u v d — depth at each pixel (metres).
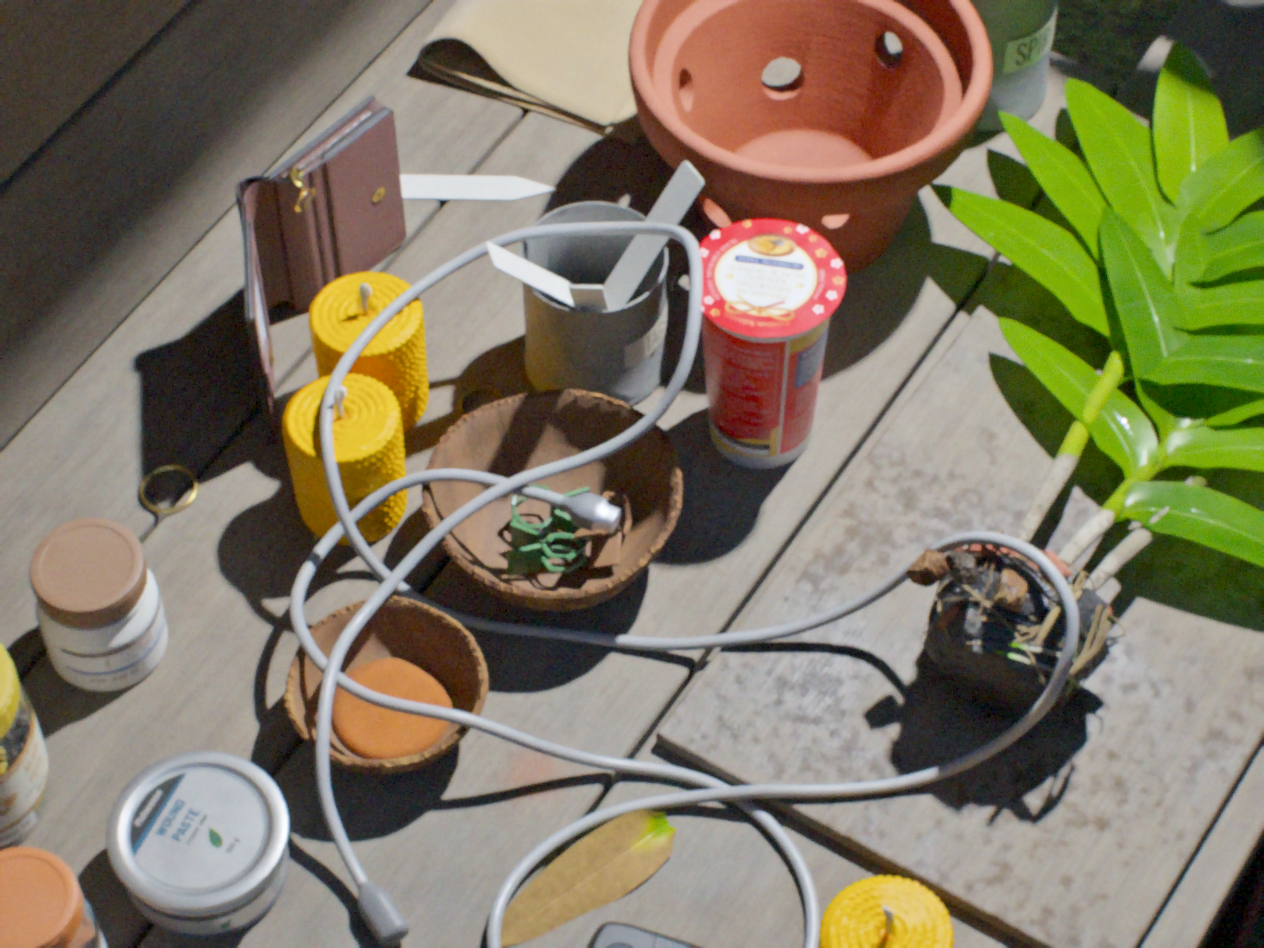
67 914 1.084
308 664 1.244
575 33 1.510
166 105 1.341
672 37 1.388
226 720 1.256
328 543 1.276
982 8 1.406
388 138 1.366
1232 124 1.478
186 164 1.381
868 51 1.420
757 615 1.277
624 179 1.455
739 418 1.309
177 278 1.417
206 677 1.270
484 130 1.478
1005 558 1.204
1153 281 1.364
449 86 1.498
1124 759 1.229
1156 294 1.359
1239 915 1.818
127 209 1.351
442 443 1.294
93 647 1.236
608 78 1.490
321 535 1.312
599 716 1.256
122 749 1.247
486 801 1.230
